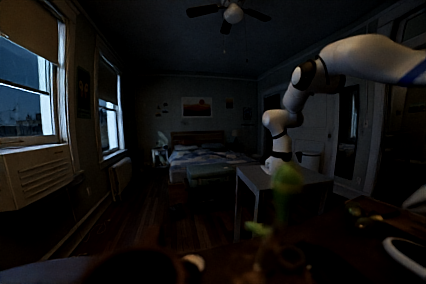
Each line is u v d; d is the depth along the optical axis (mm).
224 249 322
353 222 312
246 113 4327
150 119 3757
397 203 1487
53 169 841
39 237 776
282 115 737
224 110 4179
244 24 1914
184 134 3930
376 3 1309
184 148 3454
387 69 256
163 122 3840
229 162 2250
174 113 3879
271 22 1818
